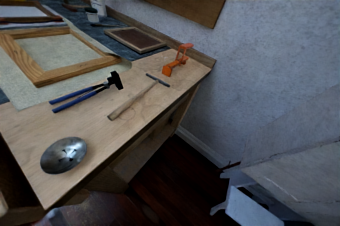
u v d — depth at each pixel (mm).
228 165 960
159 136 1000
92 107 309
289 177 450
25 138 228
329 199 401
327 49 385
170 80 470
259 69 527
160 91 412
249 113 670
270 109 591
